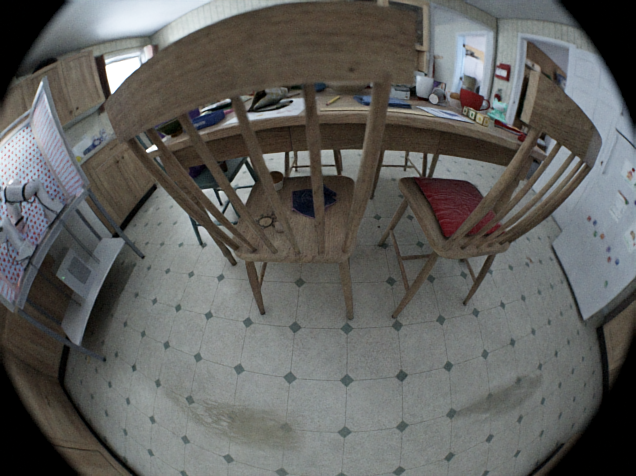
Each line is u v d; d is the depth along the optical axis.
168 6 0.696
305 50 0.111
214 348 0.711
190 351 0.691
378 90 0.145
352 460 0.354
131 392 0.462
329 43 0.107
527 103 0.102
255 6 1.230
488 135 0.337
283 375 0.634
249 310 0.844
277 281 0.945
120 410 0.352
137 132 0.160
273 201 0.286
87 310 0.557
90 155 0.821
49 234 0.317
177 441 0.350
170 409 0.465
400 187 0.679
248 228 0.577
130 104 0.127
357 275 0.929
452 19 1.403
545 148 1.613
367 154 0.215
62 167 0.458
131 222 1.477
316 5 0.079
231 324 0.796
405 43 0.104
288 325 0.787
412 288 0.623
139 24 0.697
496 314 0.641
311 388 0.592
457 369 0.533
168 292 0.918
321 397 0.563
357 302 0.833
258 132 0.478
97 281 0.709
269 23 0.089
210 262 1.056
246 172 1.760
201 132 0.422
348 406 0.527
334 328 0.762
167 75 0.110
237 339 0.745
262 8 0.077
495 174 1.522
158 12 0.702
